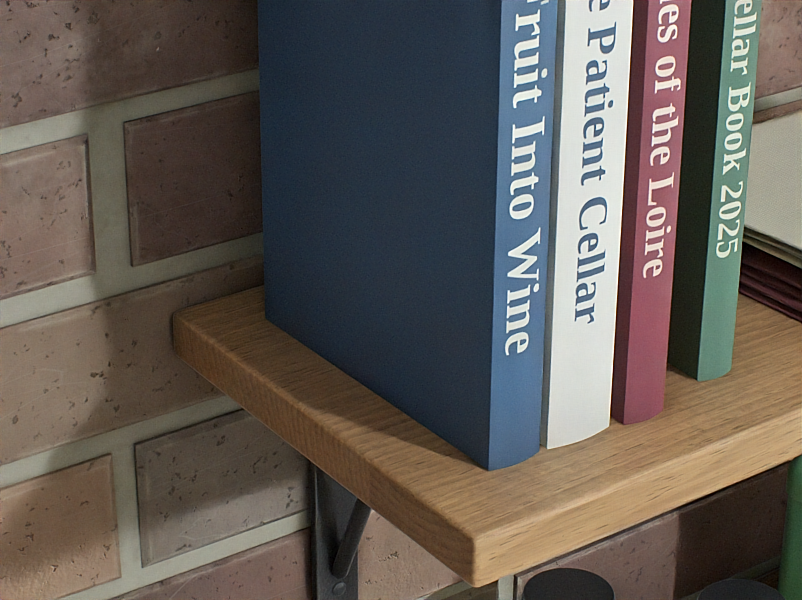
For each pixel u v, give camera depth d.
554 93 0.709
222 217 0.870
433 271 0.749
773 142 0.964
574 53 0.700
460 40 0.698
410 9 0.717
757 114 1.044
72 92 0.804
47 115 0.802
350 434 0.777
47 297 0.838
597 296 0.750
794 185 0.924
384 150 0.754
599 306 0.753
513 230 0.714
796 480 1.043
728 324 0.811
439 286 0.748
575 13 0.693
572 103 0.708
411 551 1.014
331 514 0.962
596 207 0.732
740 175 0.782
